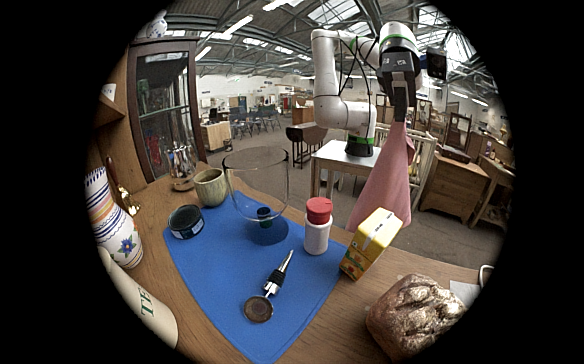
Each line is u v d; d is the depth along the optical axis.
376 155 0.721
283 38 5.276
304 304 0.158
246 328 0.120
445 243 1.016
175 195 0.383
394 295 0.096
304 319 0.138
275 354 0.092
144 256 0.176
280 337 0.114
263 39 4.600
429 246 1.048
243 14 3.077
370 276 0.191
